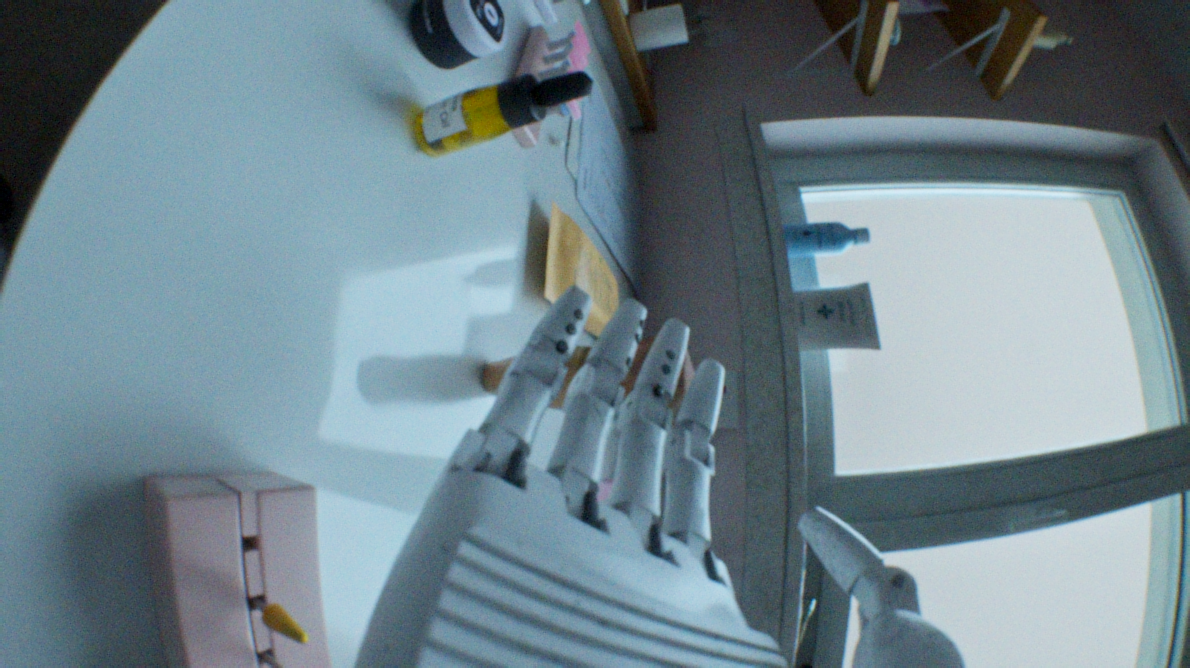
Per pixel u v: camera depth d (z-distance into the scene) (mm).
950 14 505
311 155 107
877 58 495
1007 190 553
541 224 284
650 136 724
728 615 68
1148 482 282
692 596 68
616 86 620
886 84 574
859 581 78
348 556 113
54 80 210
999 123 477
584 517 81
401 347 150
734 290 596
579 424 102
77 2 195
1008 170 536
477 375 200
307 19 94
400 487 142
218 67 69
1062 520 335
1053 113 419
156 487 51
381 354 140
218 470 76
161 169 61
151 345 62
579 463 92
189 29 57
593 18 484
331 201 117
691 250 637
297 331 105
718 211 637
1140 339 429
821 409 602
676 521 102
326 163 113
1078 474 376
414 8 140
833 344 543
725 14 740
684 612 57
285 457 97
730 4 756
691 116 705
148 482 54
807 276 662
